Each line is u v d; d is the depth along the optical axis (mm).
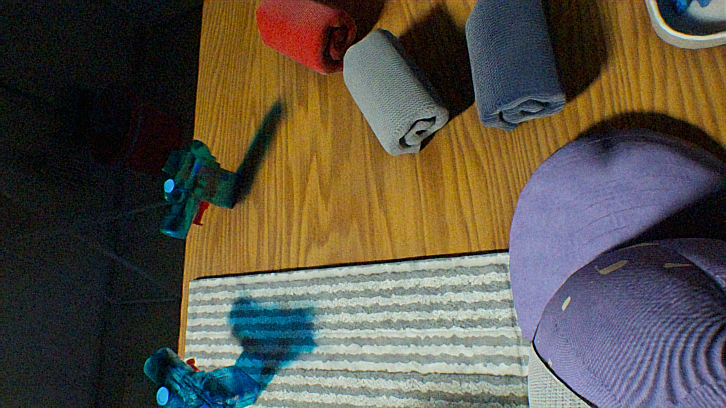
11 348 1400
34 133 1574
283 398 299
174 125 1769
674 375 129
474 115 290
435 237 282
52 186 1607
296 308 312
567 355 165
